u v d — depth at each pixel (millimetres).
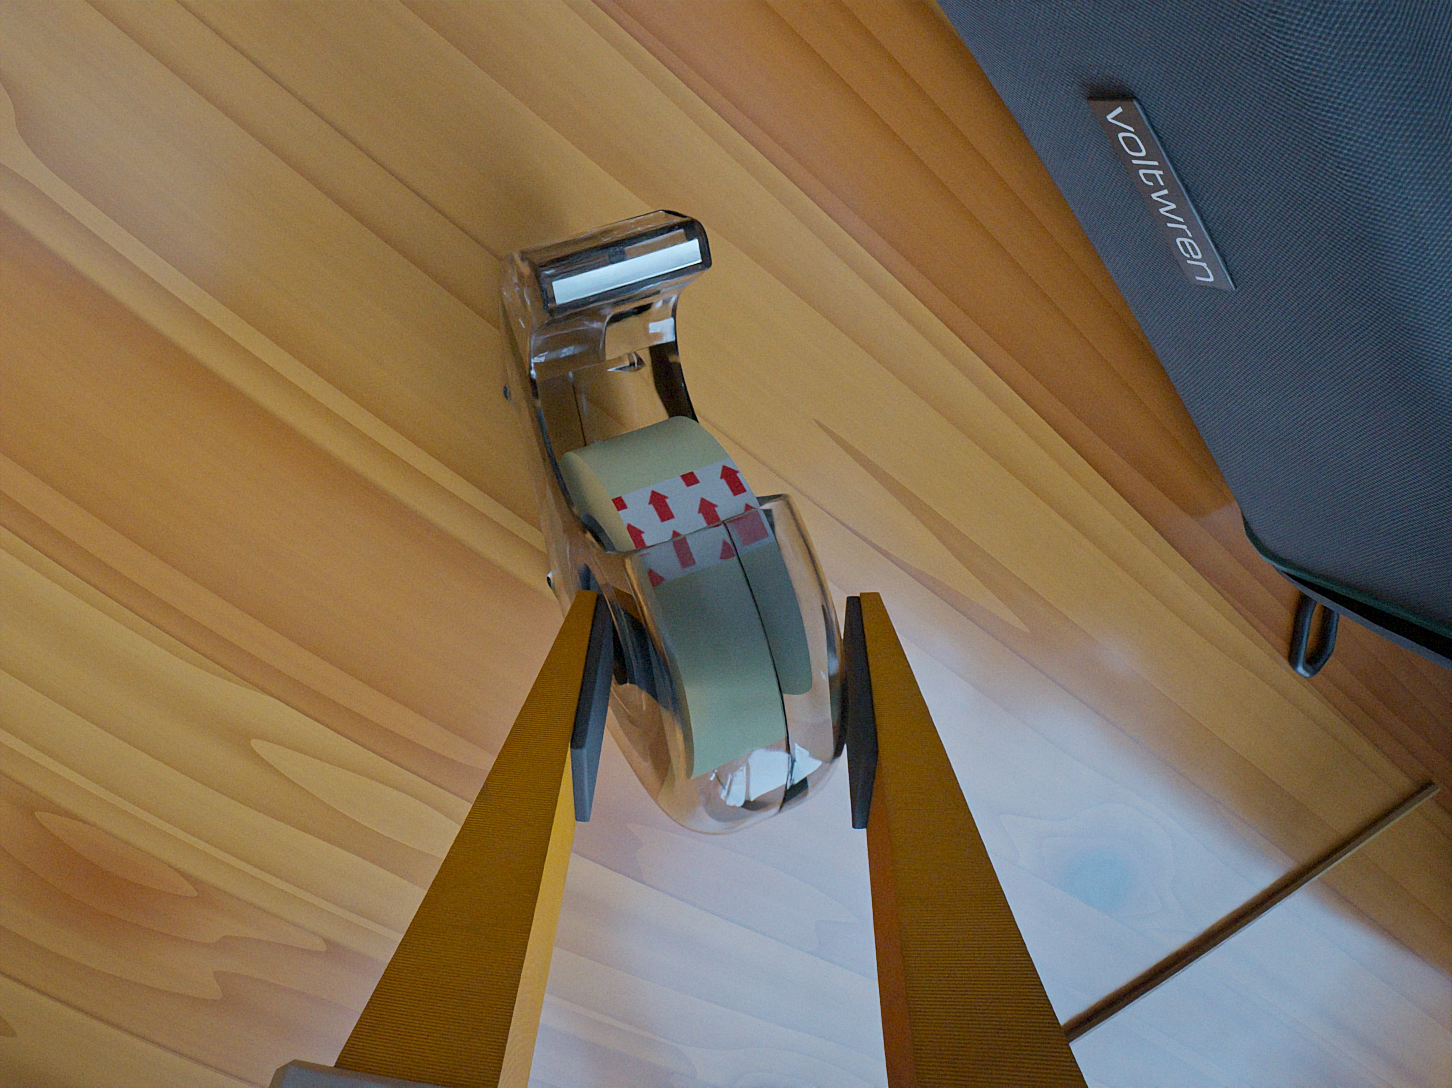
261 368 187
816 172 208
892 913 101
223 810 190
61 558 180
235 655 189
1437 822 287
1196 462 240
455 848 115
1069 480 230
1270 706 259
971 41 190
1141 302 200
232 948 192
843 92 208
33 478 179
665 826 212
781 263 208
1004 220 219
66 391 179
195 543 186
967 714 229
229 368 185
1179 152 161
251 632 189
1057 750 238
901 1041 89
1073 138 183
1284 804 266
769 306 208
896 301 214
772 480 211
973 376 220
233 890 191
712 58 201
